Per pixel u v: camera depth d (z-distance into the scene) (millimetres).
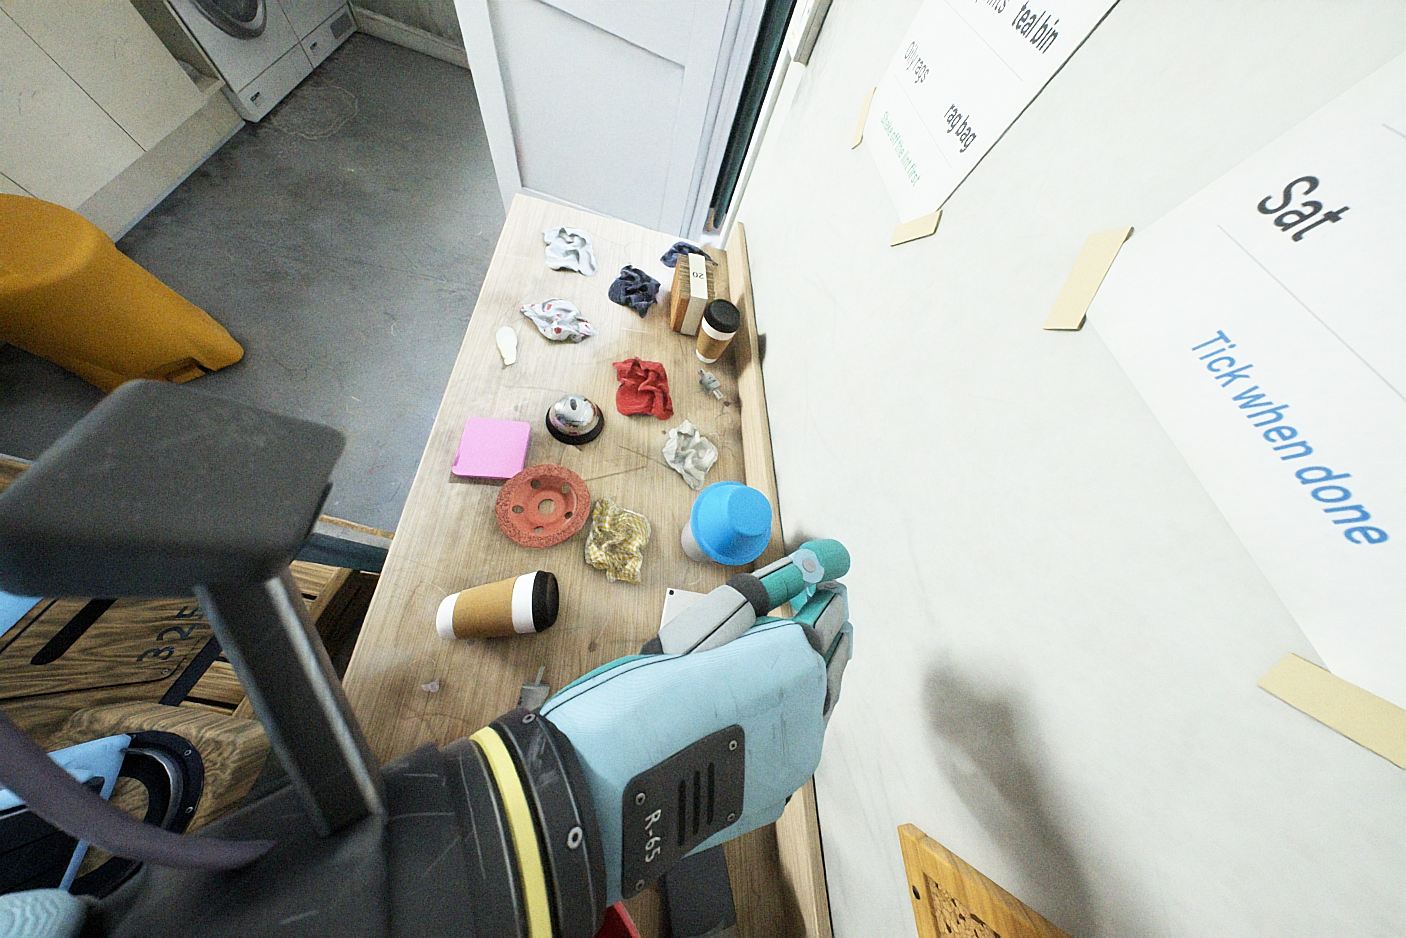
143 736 340
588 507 442
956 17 263
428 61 2133
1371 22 112
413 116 1892
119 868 308
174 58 1259
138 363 972
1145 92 161
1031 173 205
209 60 1374
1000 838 190
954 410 238
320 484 55
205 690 635
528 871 68
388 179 1661
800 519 416
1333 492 110
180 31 1294
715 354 599
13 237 785
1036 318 196
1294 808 112
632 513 463
